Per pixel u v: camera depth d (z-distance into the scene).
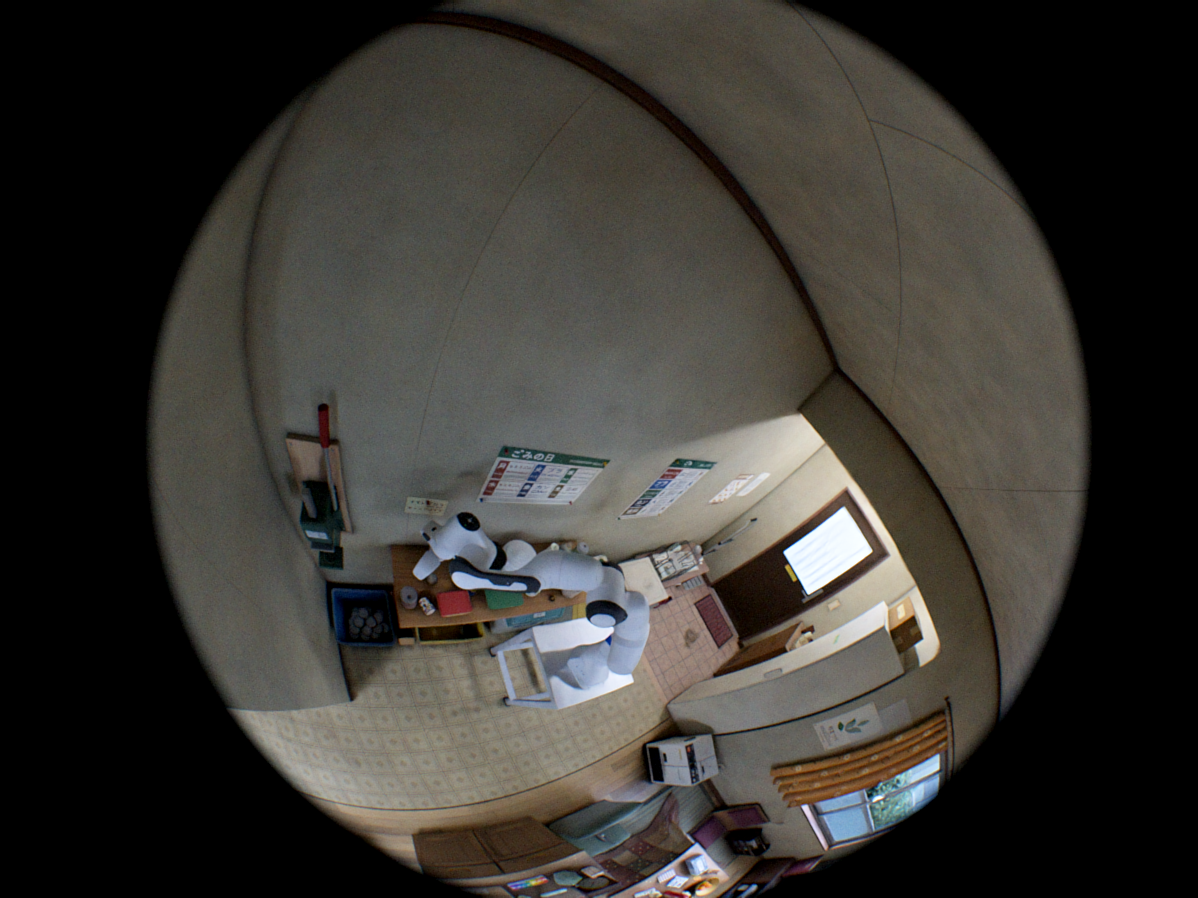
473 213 0.362
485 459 0.835
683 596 2.840
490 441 0.791
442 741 0.850
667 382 0.903
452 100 0.176
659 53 0.132
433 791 0.518
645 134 0.338
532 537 1.366
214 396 0.141
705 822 0.823
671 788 1.132
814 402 1.423
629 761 1.267
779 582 2.616
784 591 2.551
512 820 0.571
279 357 0.311
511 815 0.605
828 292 0.627
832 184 0.231
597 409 0.872
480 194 0.341
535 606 1.181
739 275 0.675
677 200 0.470
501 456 0.853
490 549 0.775
